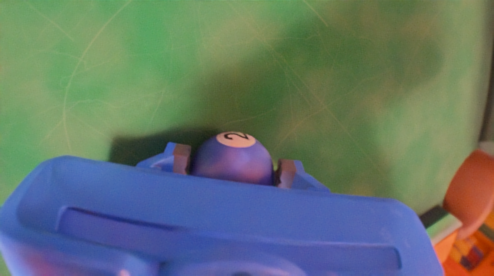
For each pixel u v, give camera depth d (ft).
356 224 0.417
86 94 0.570
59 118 0.568
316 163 0.842
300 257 0.357
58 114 0.564
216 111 0.682
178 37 0.589
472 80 0.975
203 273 0.276
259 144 0.619
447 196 1.496
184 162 0.580
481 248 6.041
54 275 0.251
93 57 0.547
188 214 0.387
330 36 0.697
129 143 0.643
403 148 0.958
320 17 0.669
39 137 0.566
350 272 0.331
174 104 0.643
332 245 0.379
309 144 0.806
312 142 0.807
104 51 0.550
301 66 0.705
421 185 1.099
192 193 0.428
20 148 0.558
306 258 0.357
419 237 0.400
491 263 5.260
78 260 0.247
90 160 0.455
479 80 0.995
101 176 0.421
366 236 0.395
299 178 0.579
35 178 0.363
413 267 0.342
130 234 0.345
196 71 0.630
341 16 0.685
